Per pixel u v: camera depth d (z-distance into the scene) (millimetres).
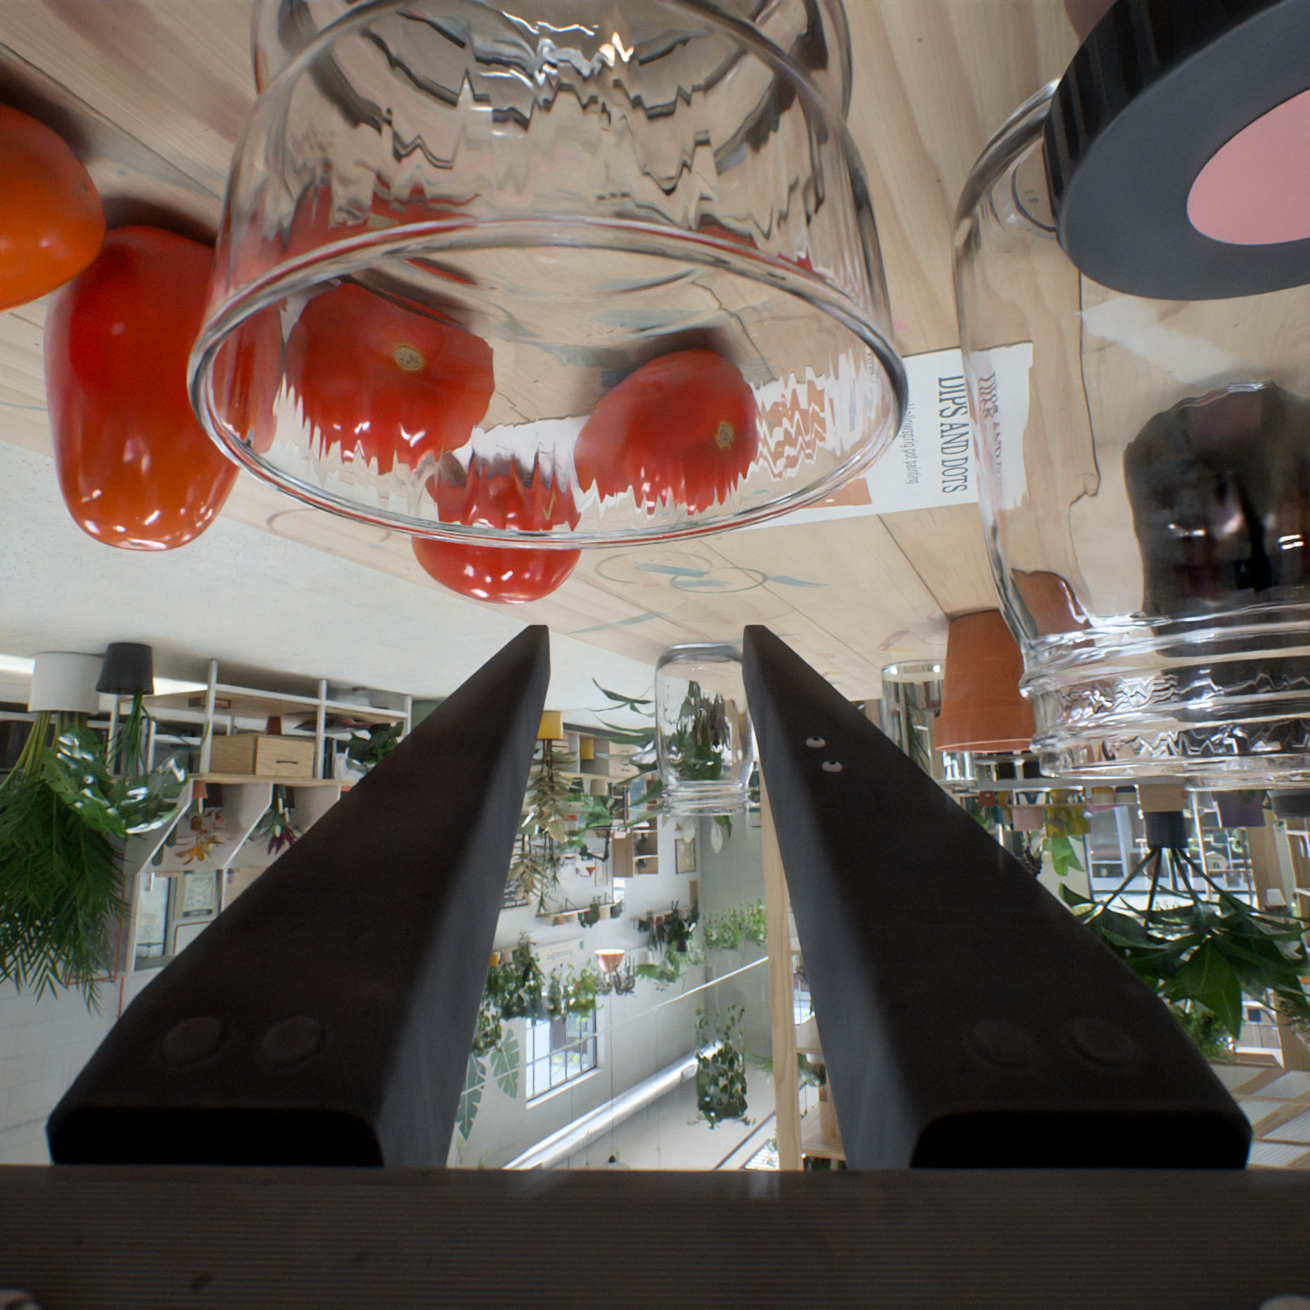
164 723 7383
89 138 186
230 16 159
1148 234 119
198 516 214
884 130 190
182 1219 54
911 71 175
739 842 17825
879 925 85
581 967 13473
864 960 83
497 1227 53
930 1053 70
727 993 17341
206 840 5127
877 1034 77
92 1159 67
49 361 207
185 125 184
